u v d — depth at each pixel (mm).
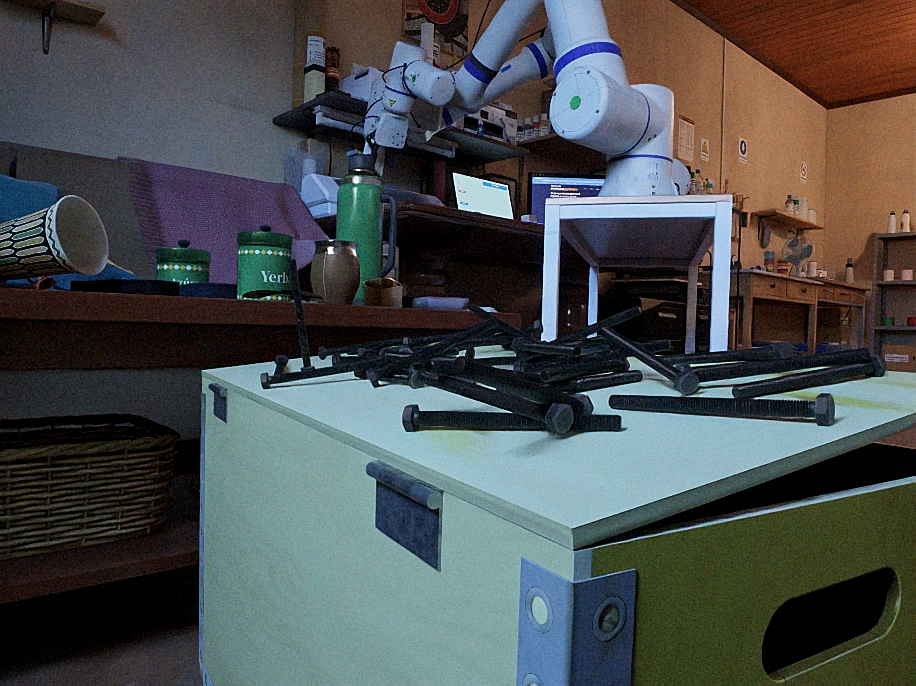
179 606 896
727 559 223
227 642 596
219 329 784
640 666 204
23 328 649
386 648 297
